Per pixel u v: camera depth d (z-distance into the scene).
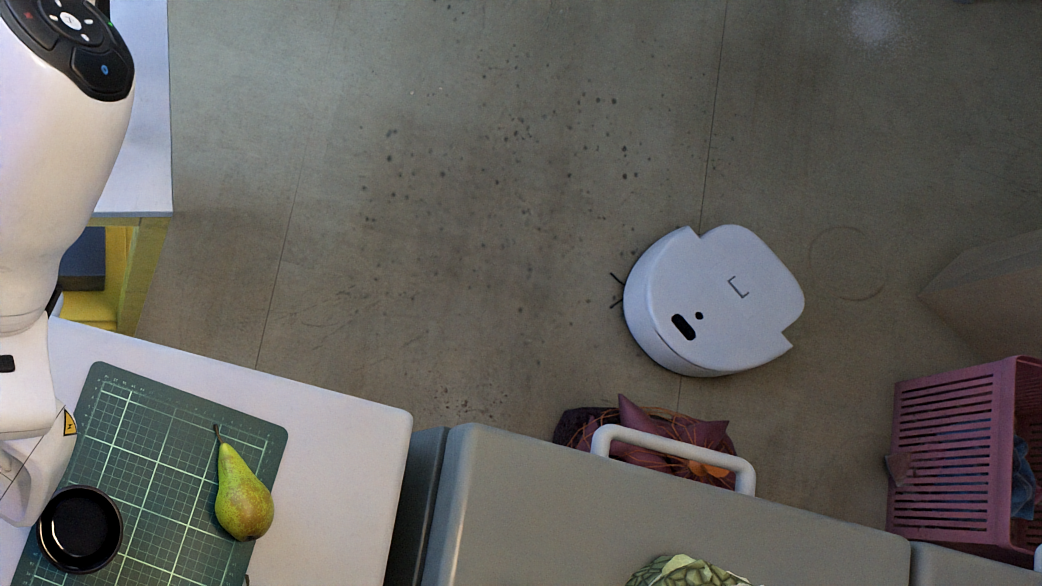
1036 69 1.811
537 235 1.729
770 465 1.631
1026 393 1.556
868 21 1.835
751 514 0.751
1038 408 1.601
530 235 1.729
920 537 1.531
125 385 0.801
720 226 1.646
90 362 0.808
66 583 0.762
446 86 1.800
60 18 0.313
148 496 0.779
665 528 0.748
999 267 1.577
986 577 0.739
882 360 1.675
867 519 1.609
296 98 1.794
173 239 1.726
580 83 1.802
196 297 1.700
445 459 0.799
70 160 0.317
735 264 1.623
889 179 1.757
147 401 0.798
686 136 1.777
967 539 1.446
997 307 1.585
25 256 0.349
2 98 0.301
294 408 0.799
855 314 1.695
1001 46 1.823
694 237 1.635
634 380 1.666
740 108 1.791
